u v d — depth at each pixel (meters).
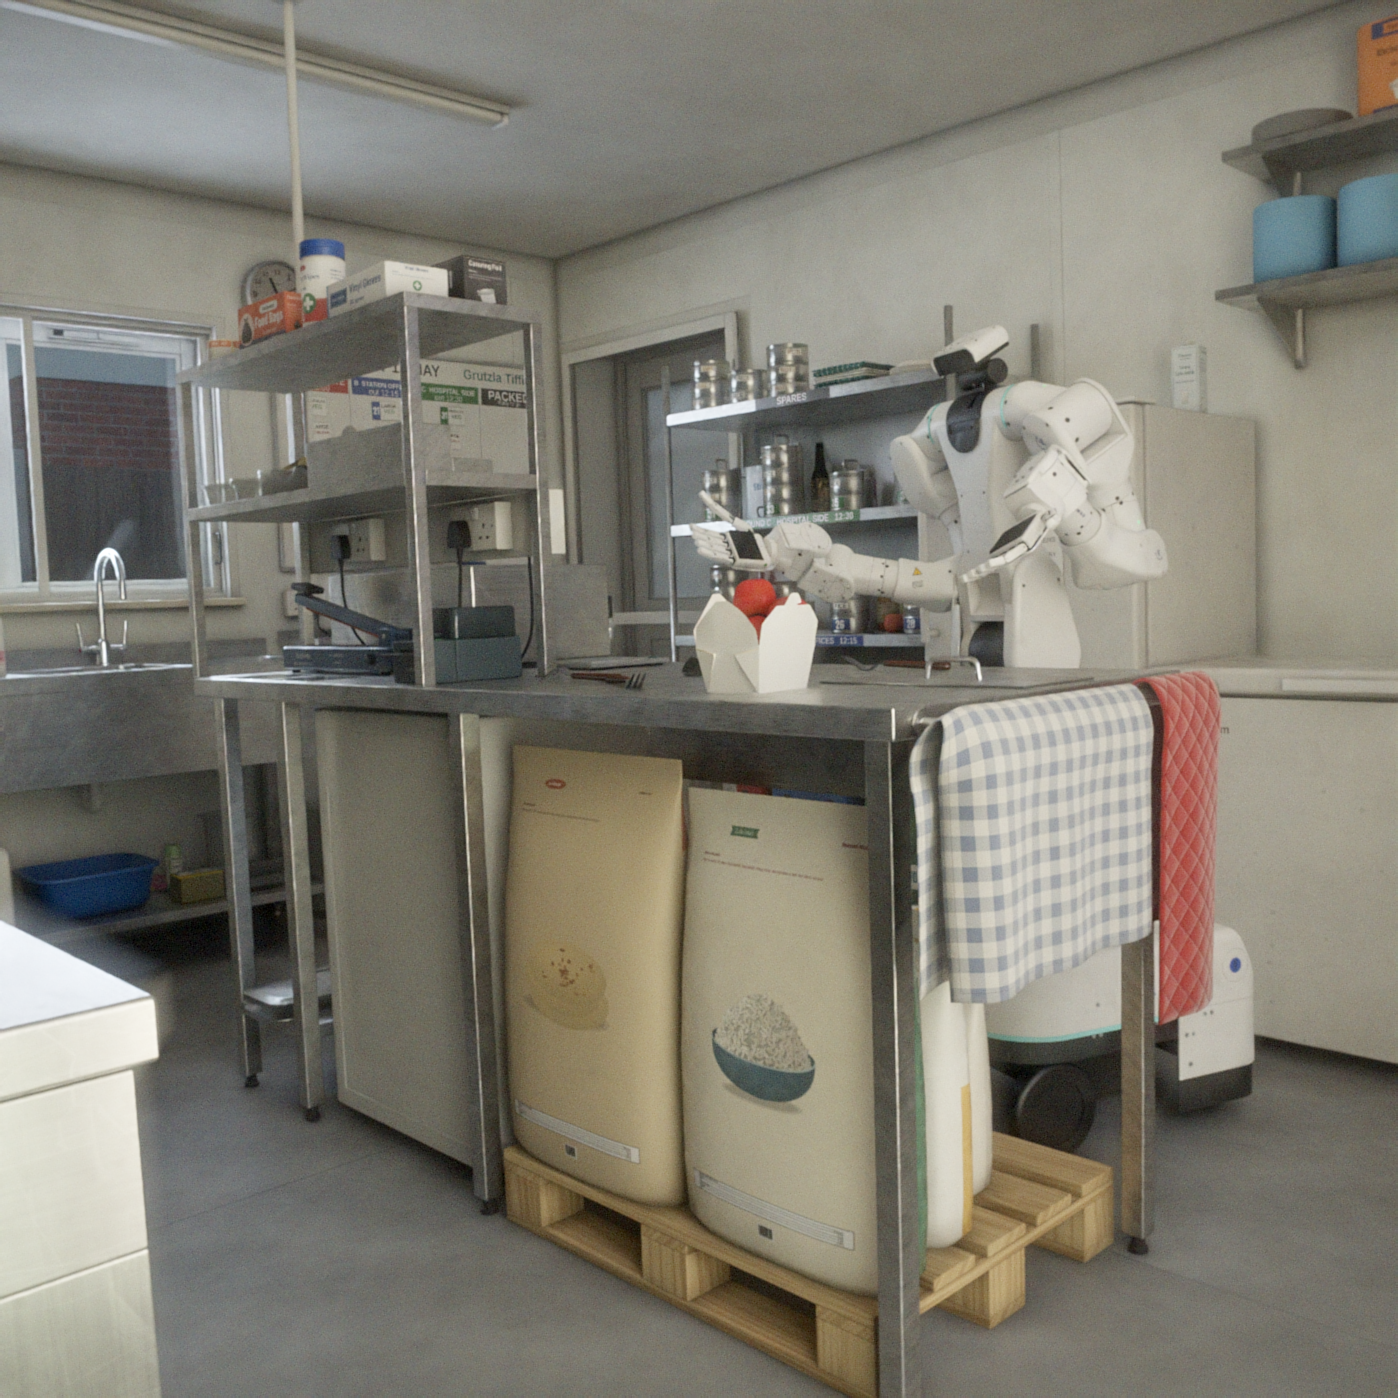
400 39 3.266
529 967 2.168
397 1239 2.213
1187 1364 1.769
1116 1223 2.177
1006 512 2.512
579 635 2.871
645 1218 2.003
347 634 3.042
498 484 2.321
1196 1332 1.845
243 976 2.922
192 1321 1.967
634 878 2.001
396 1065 2.571
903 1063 1.613
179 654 4.416
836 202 4.400
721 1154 1.882
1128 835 1.711
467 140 4.009
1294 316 3.327
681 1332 1.901
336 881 2.682
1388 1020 2.726
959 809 1.499
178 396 2.834
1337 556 3.347
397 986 2.543
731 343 4.727
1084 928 1.644
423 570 2.223
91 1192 0.660
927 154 4.130
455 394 5.152
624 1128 2.023
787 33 3.319
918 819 1.497
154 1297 2.040
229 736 2.883
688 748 2.108
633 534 5.611
